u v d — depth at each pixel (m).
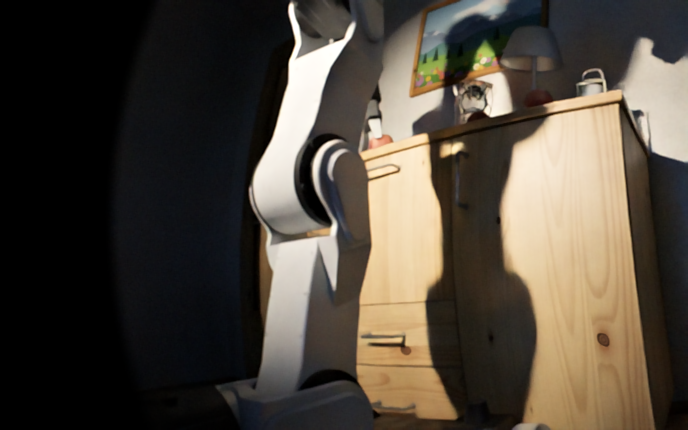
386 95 1.364
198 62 1.087
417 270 0.792
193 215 1.124
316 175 0.379
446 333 0.767
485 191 0.808
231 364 1.237
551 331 0.756
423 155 0.834
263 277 0.824
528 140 0.819
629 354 0.741
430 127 1.320
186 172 1.079
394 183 0.829
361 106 0.507
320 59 0.427
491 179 0.812
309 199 0.380
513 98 1.311
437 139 0.830
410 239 0.804
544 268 0.776
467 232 0.797
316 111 0.404
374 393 0.754
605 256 0.772
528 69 1.116
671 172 1.235
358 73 0.482
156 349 0.789
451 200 0.811
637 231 0.860
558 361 0.746
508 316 0.765
